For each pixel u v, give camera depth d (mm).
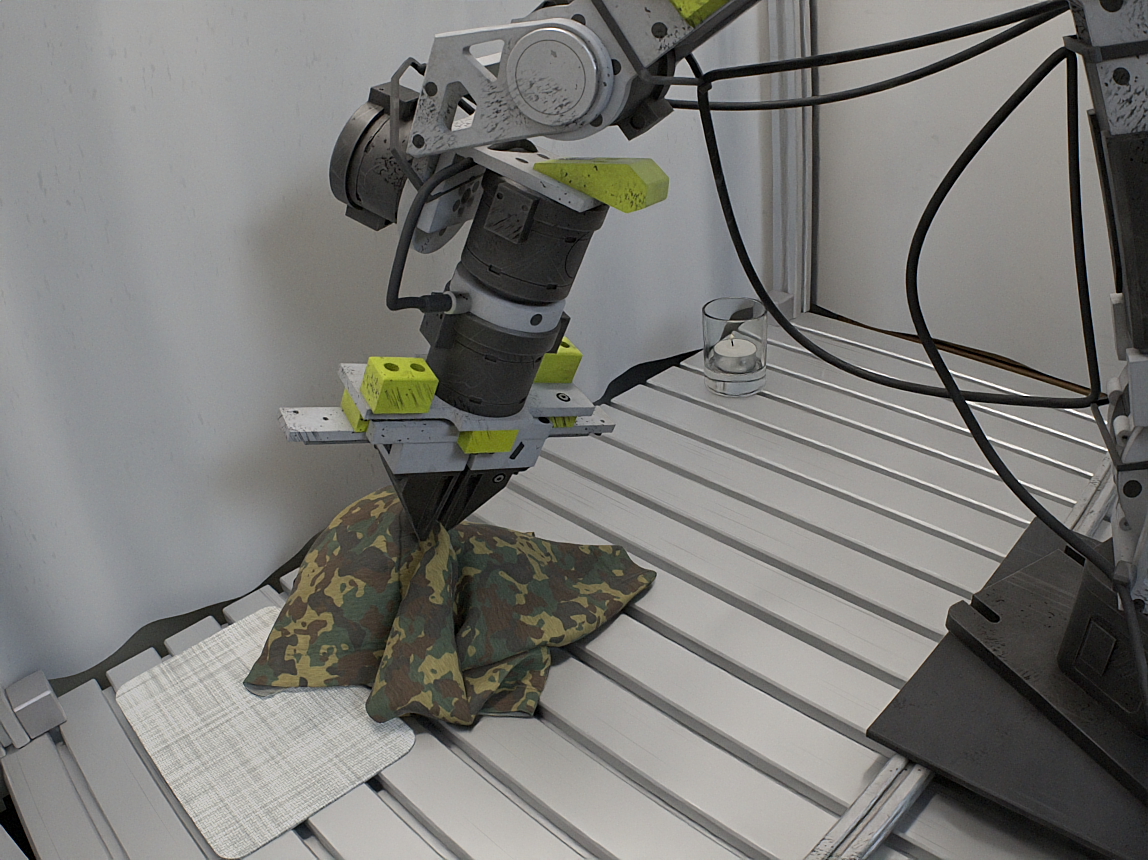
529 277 413
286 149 523
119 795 419
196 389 513
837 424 717
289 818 408
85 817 403
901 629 500
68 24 388
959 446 670
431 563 496
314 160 535
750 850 385
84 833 393
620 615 537
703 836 390
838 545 577
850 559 563
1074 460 636
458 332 430
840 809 400
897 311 858
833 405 745
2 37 371
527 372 449
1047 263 725
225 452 543
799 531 595
